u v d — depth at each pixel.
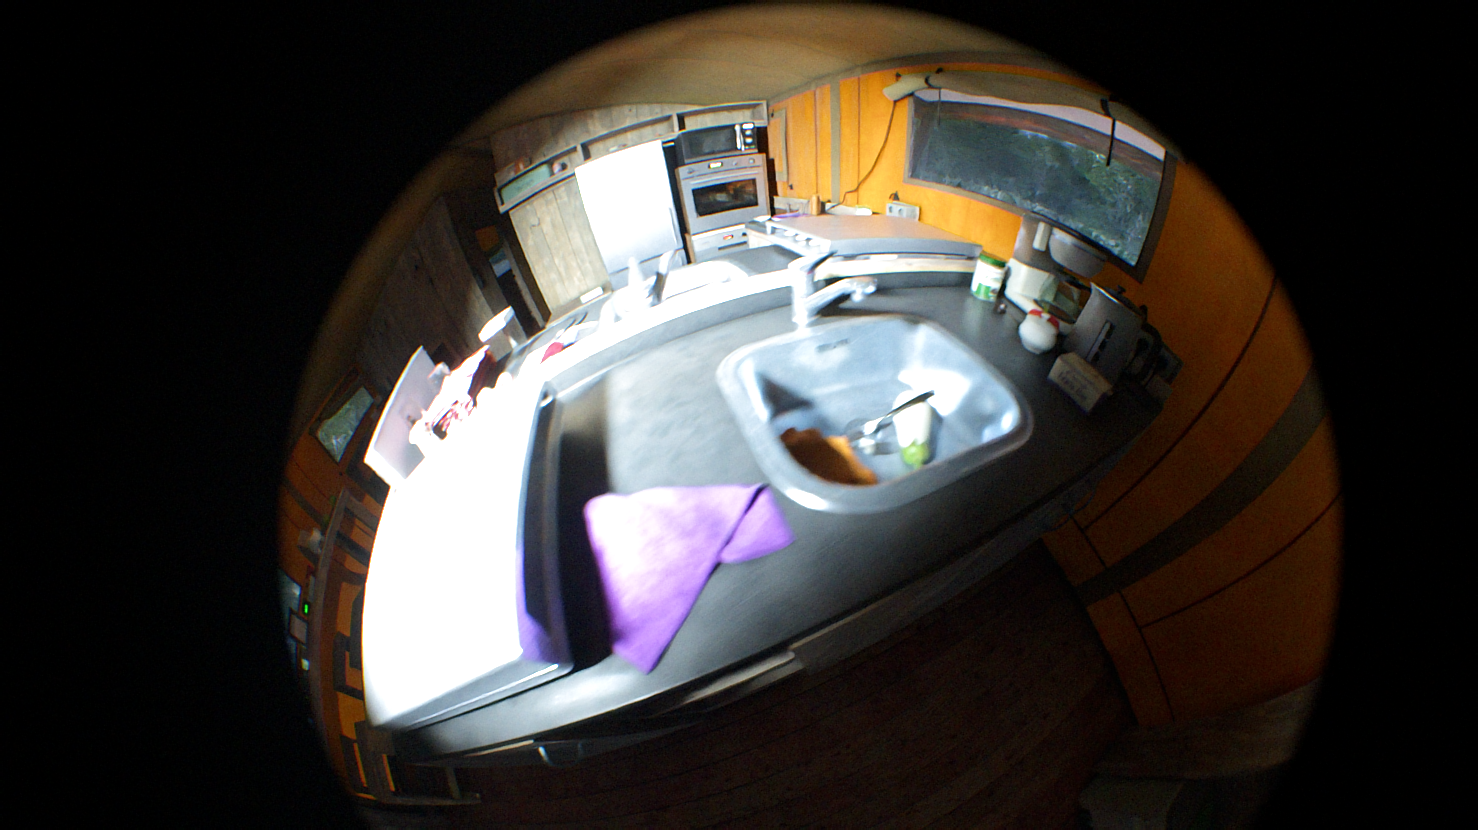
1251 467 0.264
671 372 0.497
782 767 0.971
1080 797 0.751
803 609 0.310
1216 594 0.460
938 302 0.622
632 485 0.385
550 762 0.300
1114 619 0.968
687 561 0.317
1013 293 0.644
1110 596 0.973
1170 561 0.653
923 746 0.985
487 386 0.592
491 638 0.188
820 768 0.968
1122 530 0.846
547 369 0.446
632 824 0.820
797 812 0.887
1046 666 1.078
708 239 1.686
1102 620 1.039
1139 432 0.504
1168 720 0.648
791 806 0.899
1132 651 0.881
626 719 0.527
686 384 0.476
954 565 0.395
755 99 0.820
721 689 0.635
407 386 0.362
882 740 1.007
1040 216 0.400
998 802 0.839
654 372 0.502
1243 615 0.334
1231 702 0.321
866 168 0.948
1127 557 0.848
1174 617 0.656
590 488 0.387
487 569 0.218
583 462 0.411
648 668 0.278
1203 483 0.464
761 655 0.313
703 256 1.796
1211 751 0.276
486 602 0.203
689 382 0.478
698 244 1.689
